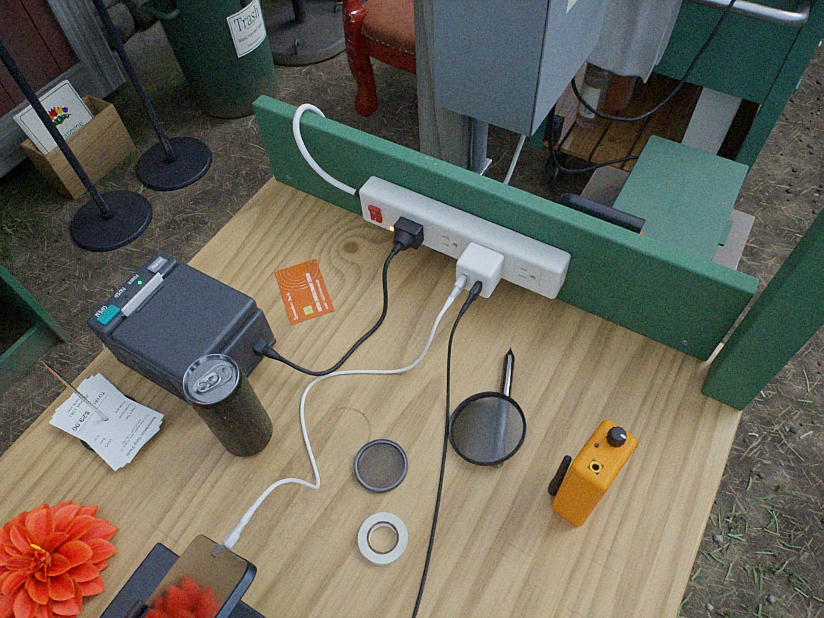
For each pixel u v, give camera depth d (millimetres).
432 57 995
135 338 615
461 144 1116
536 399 657
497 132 2236
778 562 1386
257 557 577
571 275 681
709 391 641
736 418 636
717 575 1376
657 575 555
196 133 2301
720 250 1264
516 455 623
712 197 1162
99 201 1975
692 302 615
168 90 2457
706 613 1334
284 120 742
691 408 644
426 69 1021
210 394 536
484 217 684
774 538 1415
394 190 713
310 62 2499
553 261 645
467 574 562
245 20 2061
